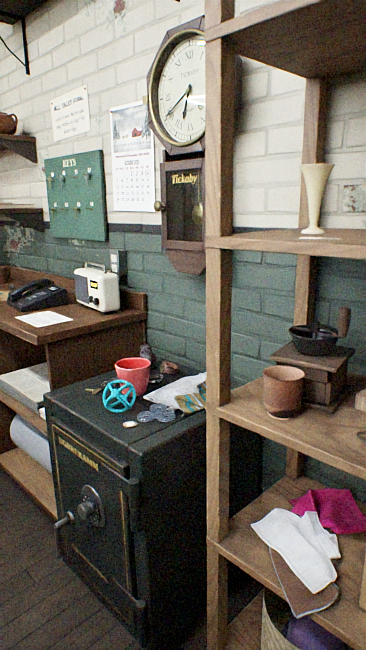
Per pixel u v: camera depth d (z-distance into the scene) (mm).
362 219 1040
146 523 1079
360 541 1051
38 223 2148
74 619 1401
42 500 1813
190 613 1292
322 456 779
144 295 1687
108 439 1117
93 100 1691
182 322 1580
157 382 1413
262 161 1207
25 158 2178
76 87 1750
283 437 834
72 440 1245
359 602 876
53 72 1846
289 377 928
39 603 1460
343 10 653
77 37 1685
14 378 1988
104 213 1763
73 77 1750
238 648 1170
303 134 1054
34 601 1468
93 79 1663
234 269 1359
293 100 1103
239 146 1248
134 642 1324
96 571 1316
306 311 1150
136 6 1428
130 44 1479
